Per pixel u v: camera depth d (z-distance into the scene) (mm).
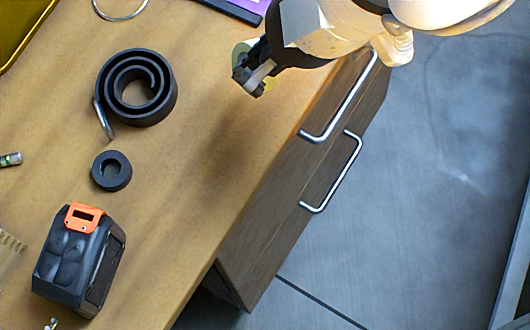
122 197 939
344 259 1716
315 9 658
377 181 1755
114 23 995
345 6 626
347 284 1703
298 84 964
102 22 997
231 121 956
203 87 968
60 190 945
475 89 1798
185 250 920
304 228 1635
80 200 940
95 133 960
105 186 924
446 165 1757
